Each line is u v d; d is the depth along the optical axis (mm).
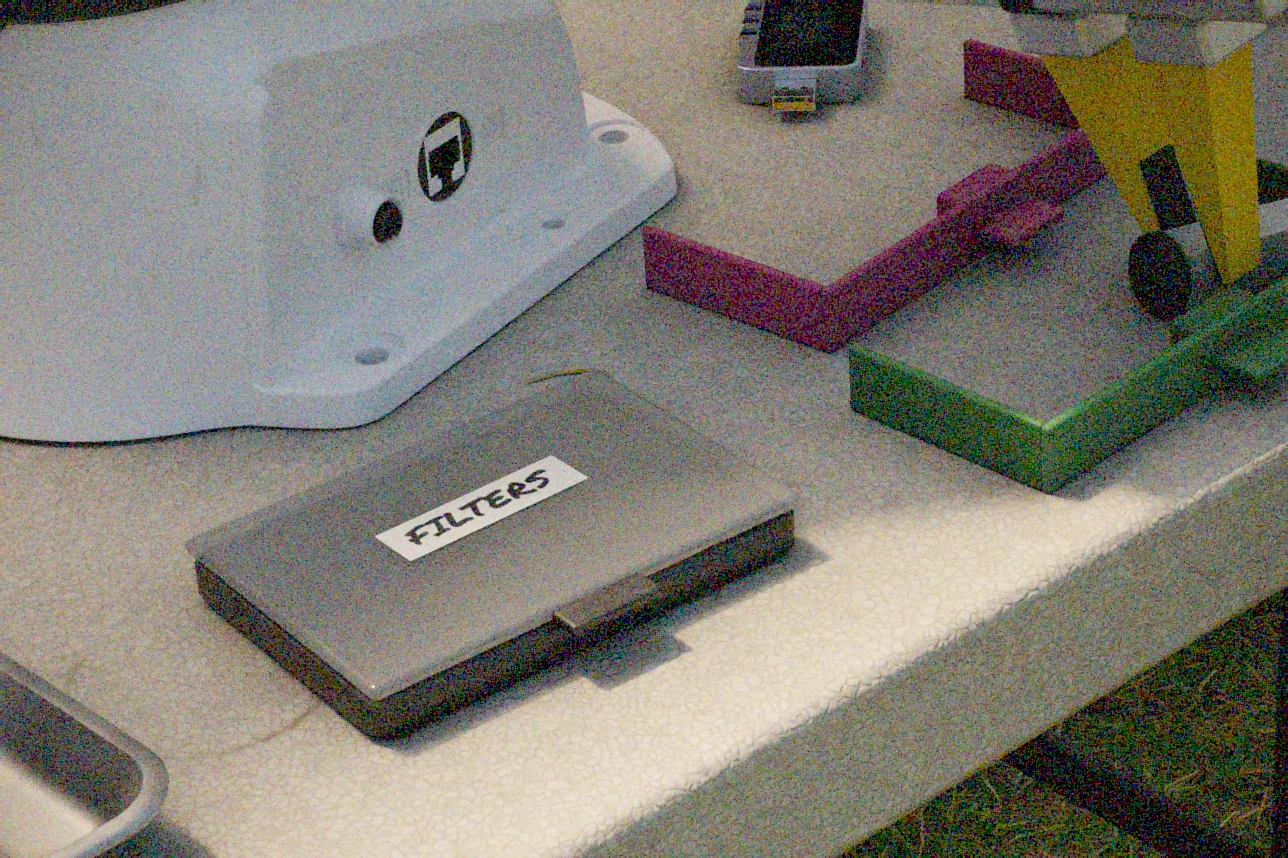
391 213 830
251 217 800
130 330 812
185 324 811
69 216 802
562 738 702
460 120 864
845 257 880
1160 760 1915
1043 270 866
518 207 892
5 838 678
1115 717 1953
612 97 976
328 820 683
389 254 852
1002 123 942
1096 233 881
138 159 795
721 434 805
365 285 847
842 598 740
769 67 959
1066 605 751
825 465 790
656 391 826
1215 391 807
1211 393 806
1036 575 745
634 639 732
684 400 821
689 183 924
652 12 1027
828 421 807
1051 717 762
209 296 808
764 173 926
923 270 855
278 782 696
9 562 778
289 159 809
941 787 745
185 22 788
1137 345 828
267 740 709
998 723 750
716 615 738
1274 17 752
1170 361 788
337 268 836
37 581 770
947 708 735
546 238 880
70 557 778
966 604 735
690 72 987
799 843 718
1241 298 810
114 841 648
